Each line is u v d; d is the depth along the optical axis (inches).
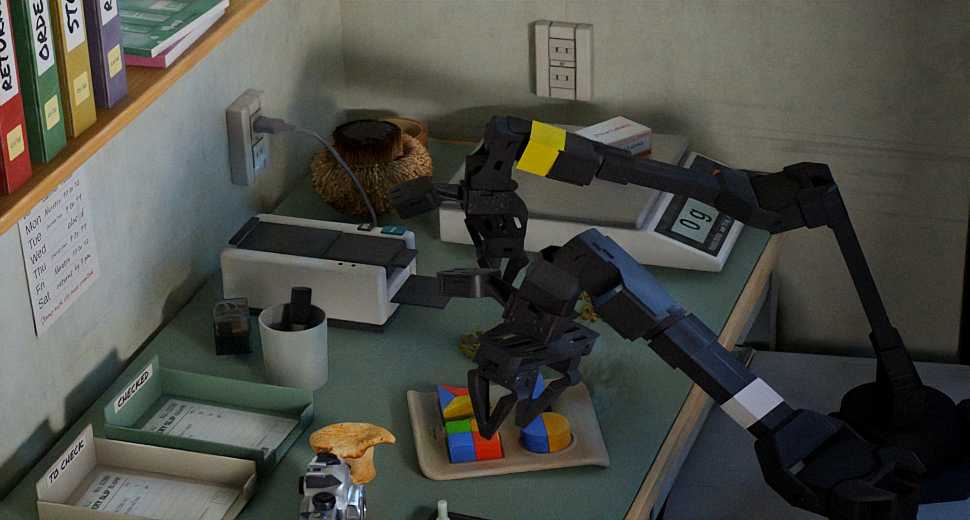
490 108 129.99
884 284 126.65
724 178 105.48
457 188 105.47
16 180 81.31
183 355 110.52
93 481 100.82
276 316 107.64
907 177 123.24
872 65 120.97
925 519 107.49
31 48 81.08
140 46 90.37
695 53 124.12
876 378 112.04
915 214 124.07
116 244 108.23
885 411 110.44
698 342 84.86
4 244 98.42
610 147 105.41
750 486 110.64
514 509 97.53
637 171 104.28
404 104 131.78
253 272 111.98
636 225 114.16
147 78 89.68
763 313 125.93
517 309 87.57
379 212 121.96
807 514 108.32
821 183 105.96
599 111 127.72
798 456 83.01
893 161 123.09
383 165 119.97
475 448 99.98
